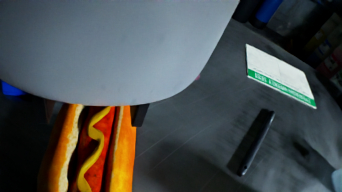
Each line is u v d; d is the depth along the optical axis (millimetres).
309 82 362
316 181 210
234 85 276
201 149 194
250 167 197
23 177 130
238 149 207
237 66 311
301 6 2550
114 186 110
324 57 1945
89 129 121
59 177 101
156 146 181
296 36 2860
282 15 2762
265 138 230
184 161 180
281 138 238
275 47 410
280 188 191
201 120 217
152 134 188
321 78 395
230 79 283
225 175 183
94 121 126
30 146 145
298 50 2435
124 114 144
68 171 108
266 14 2591
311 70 402
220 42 344
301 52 2433
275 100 285
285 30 2884
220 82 271
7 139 142
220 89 261
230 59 318
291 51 2372
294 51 2359
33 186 128
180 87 54
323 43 1972
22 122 155
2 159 131
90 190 102
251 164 200
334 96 365
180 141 192
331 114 316
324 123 291
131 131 144
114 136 131
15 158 135
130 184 125
